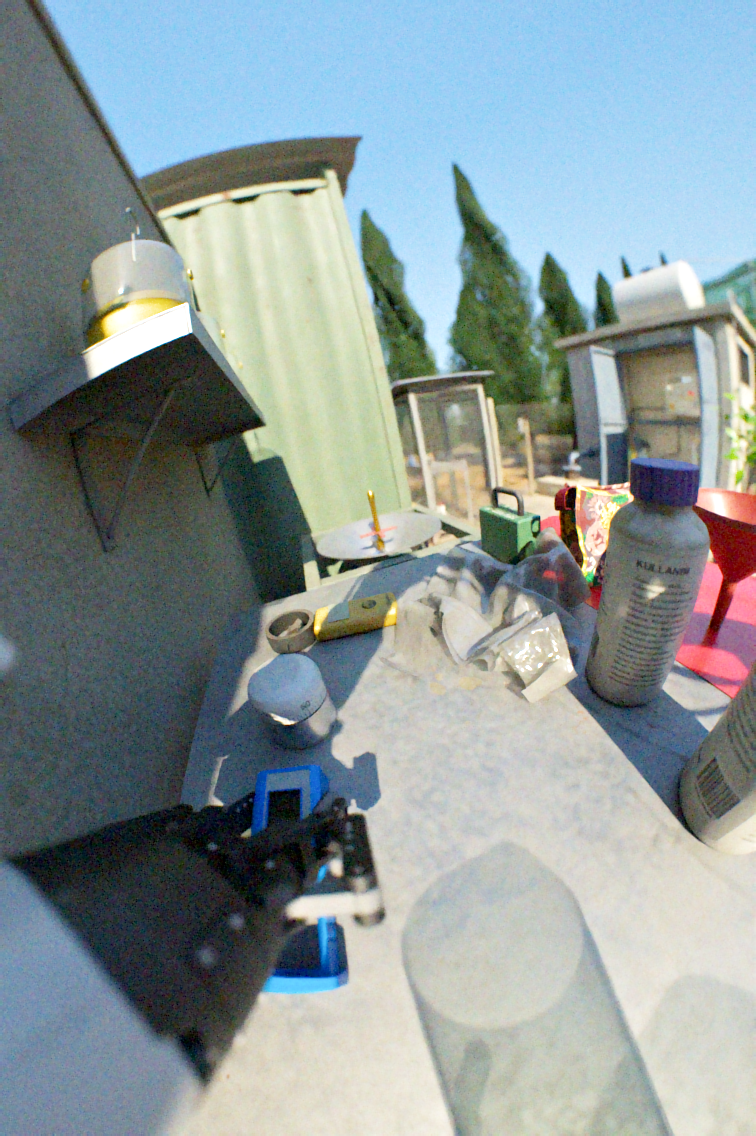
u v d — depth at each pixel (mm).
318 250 723
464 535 690
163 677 323
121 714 217
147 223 304
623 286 2174
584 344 3007
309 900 58
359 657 311
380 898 61
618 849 82
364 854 78
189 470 611
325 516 1091
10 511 129
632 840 82
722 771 59
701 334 1208
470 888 95
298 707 195
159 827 93
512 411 6185
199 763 201
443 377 2268
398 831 138
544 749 163
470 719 208
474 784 157
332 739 218
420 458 2588
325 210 635
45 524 172
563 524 332
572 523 316
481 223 4064
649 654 138
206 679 448
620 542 145
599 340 2732
